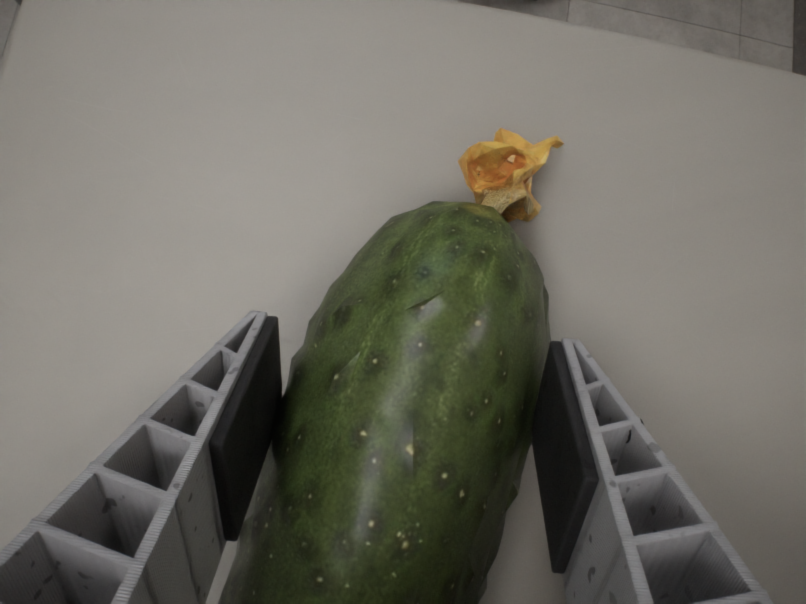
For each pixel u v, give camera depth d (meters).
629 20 0.944
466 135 0.145
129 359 0.137
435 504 0.091
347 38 0.147
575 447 0.083
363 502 0.090
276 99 0.145
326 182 0.143
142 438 0.079
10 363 0.136
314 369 0.104
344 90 0.145
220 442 0.079
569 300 0.141
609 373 0.140
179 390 0.086
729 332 0.141
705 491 0.137
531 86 0.147
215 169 0.142
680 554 0.070
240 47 0.146
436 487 0.091
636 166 0.145
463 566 0.097
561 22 0.149
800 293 0.143
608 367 0.140
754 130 0.147
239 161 0.143
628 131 0.146
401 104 0.145
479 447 0.095
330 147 0.144
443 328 0.095
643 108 0.147
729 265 0.143
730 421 0.139
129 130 0.143
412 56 0.147
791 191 0.146
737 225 0.144
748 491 0.137
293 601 0.089
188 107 0.144
